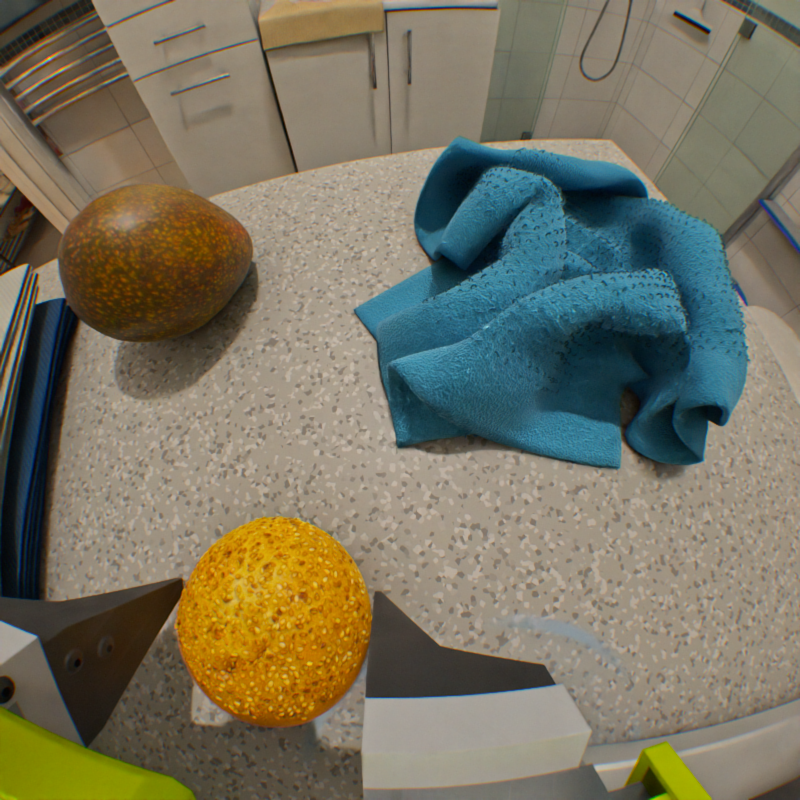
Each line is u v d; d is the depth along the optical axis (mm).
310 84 688
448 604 121
